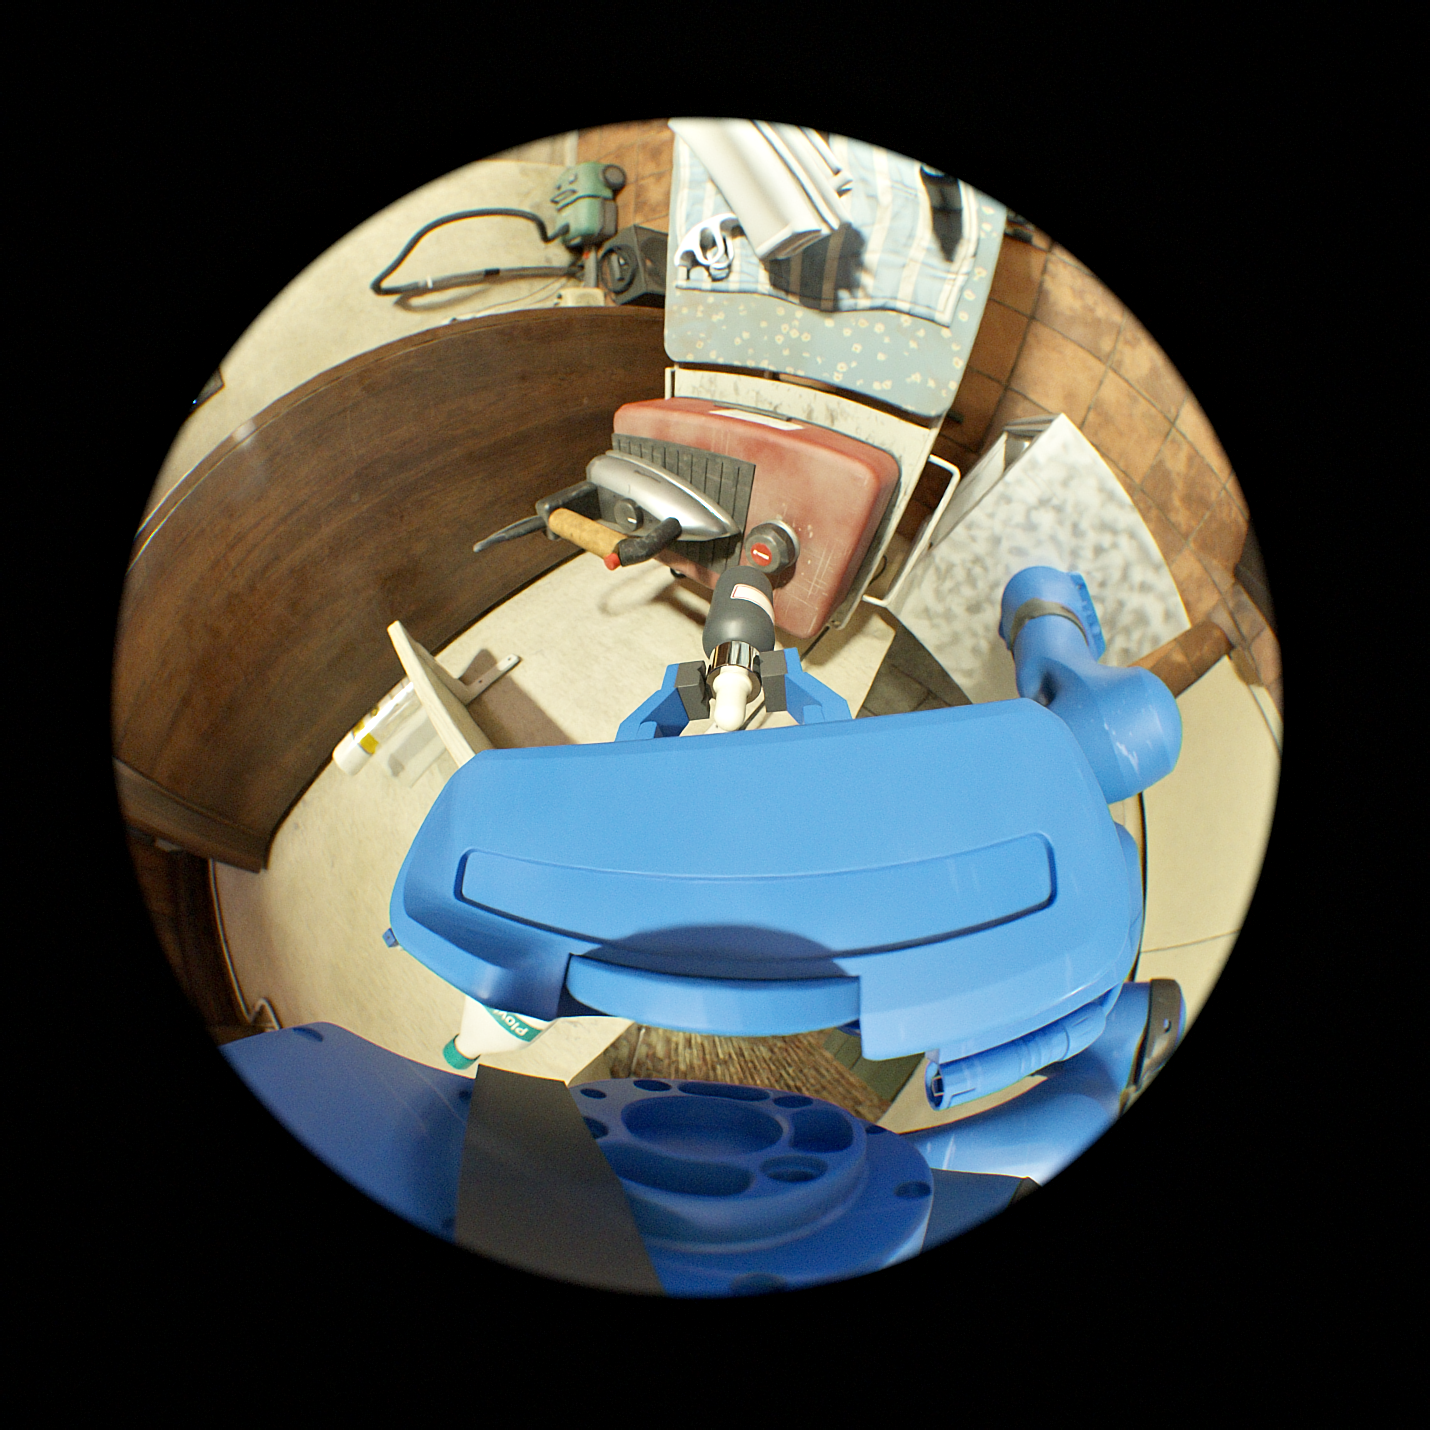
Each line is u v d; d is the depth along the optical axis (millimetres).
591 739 478
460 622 553
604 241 442
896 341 150
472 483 402
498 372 290
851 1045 808
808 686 98
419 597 445
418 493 334
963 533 363
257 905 197
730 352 250
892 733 68
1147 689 90
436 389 240
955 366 134
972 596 416
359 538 291
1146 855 322
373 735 334
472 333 207
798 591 333
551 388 379
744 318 205
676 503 300
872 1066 641
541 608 623
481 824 78
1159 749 78
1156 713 81
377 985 230
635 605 633
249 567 145
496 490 448
